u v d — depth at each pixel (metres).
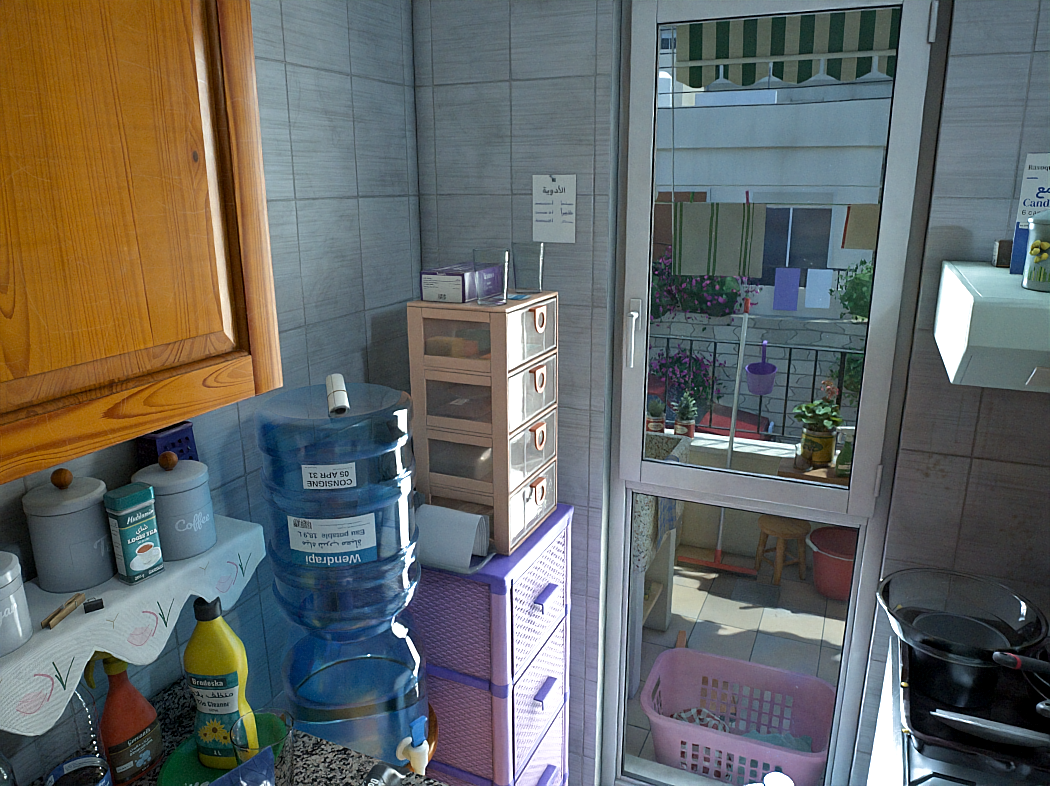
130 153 0.808
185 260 0.891
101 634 0.963
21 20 0.687
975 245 1.396
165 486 1.069
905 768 1.232
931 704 1.325
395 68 1.714
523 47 1.659
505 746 1.578
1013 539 1.492
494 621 1.501
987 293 0.998
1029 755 1.198
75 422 0.783
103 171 0.782
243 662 1.157
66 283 0.759
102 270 0.794
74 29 0.734
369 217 1.688
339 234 1.600
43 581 1.014
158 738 1.191
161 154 0.844
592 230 1.699
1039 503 1.457
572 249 1.729
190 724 1.288
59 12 0.719
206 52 0.895
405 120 1.775
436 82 1.765
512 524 1.613
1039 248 1.009
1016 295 0.981
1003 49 1.302
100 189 0.781
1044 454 1.432
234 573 1.177
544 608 1.623
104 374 0.818
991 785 1.166
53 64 0.720
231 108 0.926
